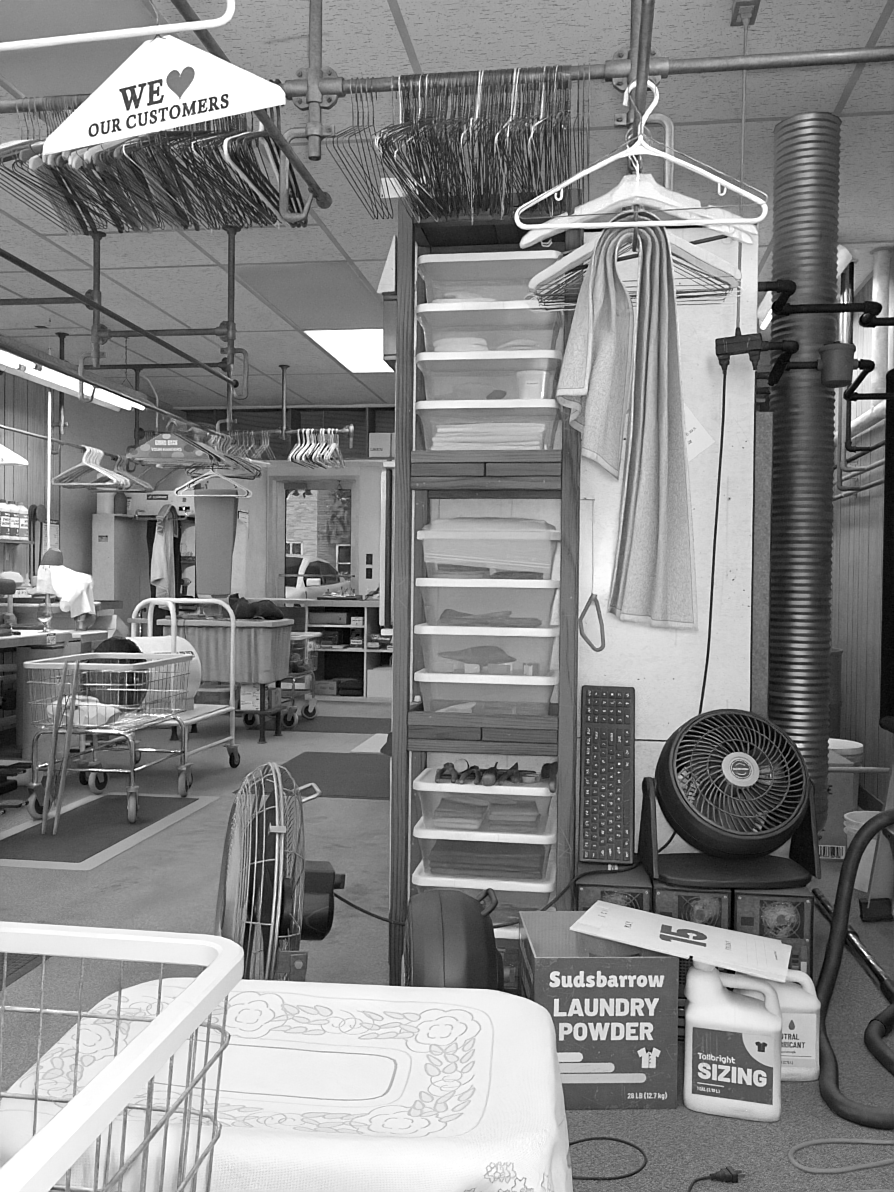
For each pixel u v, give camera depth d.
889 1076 2.168
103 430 7.409
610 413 2.002
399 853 2.408
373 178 3.670
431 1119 1.235
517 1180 1.118
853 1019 2.449
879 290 4.360
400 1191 1.110
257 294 5.173
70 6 2.600
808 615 3.149
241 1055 1.414
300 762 5.759
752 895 2.284
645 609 1.994
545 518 2.646
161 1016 0.848
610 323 1.971
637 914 2.245
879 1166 1.832
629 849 2.480
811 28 2.654
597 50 2.774
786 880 2.300
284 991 1.570
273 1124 1.214
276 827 1.954
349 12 2.600
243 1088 1.321
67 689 5.973
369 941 2.934
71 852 3.823
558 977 2.004
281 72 2.910
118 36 1.142
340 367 6.936
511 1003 1.522
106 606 6.487
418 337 2.640
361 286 5.026
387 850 3.925
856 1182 1.782
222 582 5.705
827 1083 2.057
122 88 1.429
